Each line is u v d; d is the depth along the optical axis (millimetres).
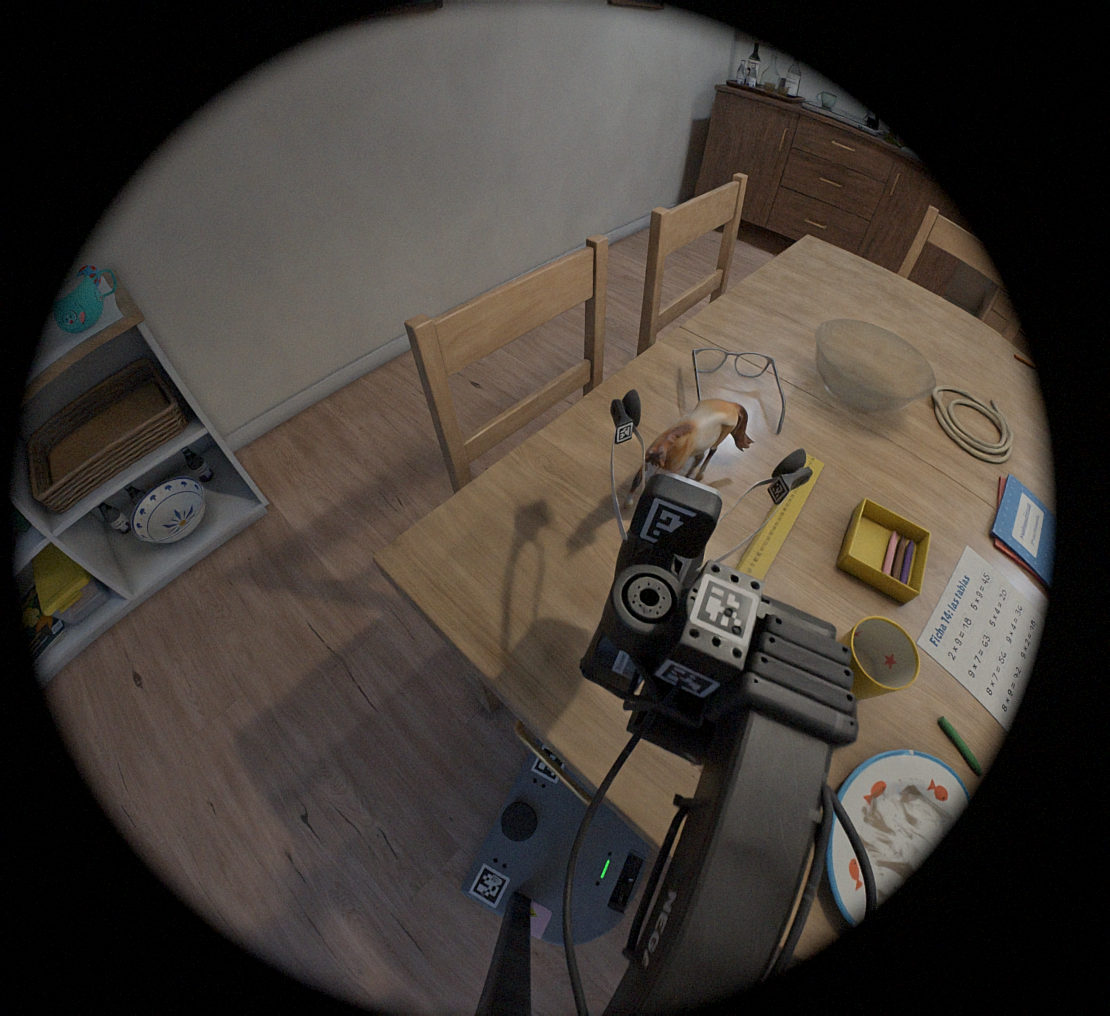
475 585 538
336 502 1536
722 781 189
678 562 352
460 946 858
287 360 1638
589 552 565
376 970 818
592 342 882
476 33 1341
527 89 1640
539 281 700
